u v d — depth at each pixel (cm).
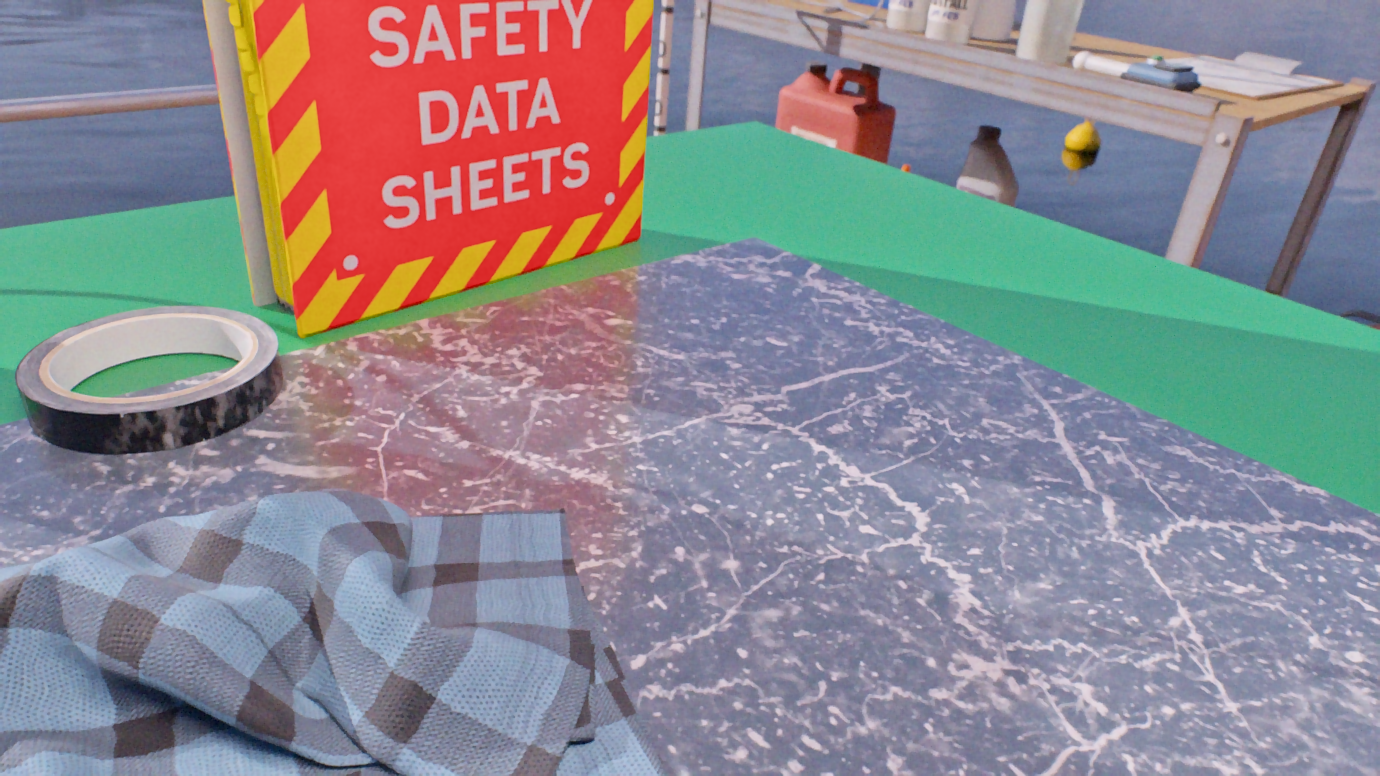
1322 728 31.8
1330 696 33.1
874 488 42.2
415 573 34.5
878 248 70.0
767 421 46.6
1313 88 139.2
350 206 49.4
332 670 28.5
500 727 27.8
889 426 47.1
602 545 37.3
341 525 30.0
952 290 63.9
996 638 34.4
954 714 31.1
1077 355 56.4
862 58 149.3
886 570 37.3
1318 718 32.2
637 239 67.3
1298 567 39.6
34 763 25.3
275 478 39.4
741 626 33.9
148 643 26.5
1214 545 40.5
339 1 44.8
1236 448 48.1
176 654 26.4
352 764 27.1
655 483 41.2
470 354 50.3
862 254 68.6
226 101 47.8
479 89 52.5
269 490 38.7
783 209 76.3
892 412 48.4
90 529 35.8
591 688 30.3
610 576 35.7
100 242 59.7
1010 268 68.5
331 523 29.9
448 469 41.0
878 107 180.1
